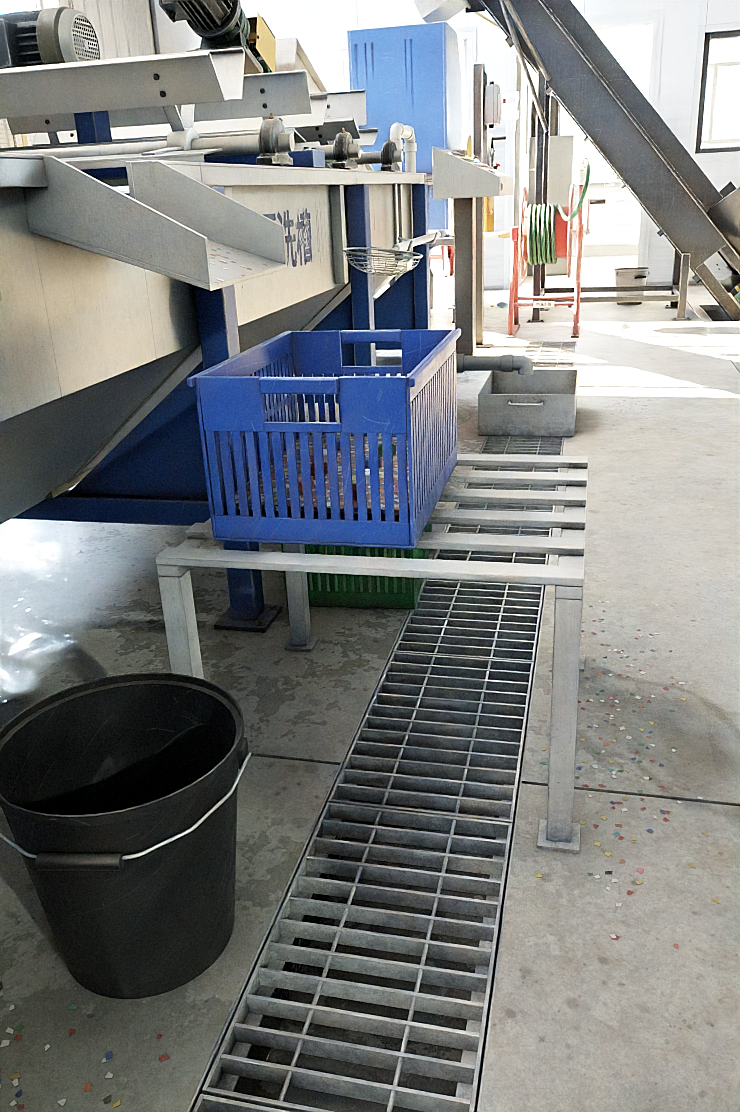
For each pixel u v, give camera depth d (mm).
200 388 1229
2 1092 968
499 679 1769
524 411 3362
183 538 2537
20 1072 990
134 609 2107
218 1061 992
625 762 1466
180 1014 1051
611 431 3407
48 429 1448
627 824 1325
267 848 1312
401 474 1208
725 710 1595
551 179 8977
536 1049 987
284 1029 1143
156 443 1913
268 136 2041
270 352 1497
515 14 5266
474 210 4561
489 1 5617
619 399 3899
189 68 1964
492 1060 977
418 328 3935
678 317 6001
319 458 1227
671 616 1947
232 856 1110
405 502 1222
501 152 7825
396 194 3298
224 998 1069
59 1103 952
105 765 1211
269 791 1438
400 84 5948
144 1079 975
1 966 1130
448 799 1406
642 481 2826
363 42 5906
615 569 2196
